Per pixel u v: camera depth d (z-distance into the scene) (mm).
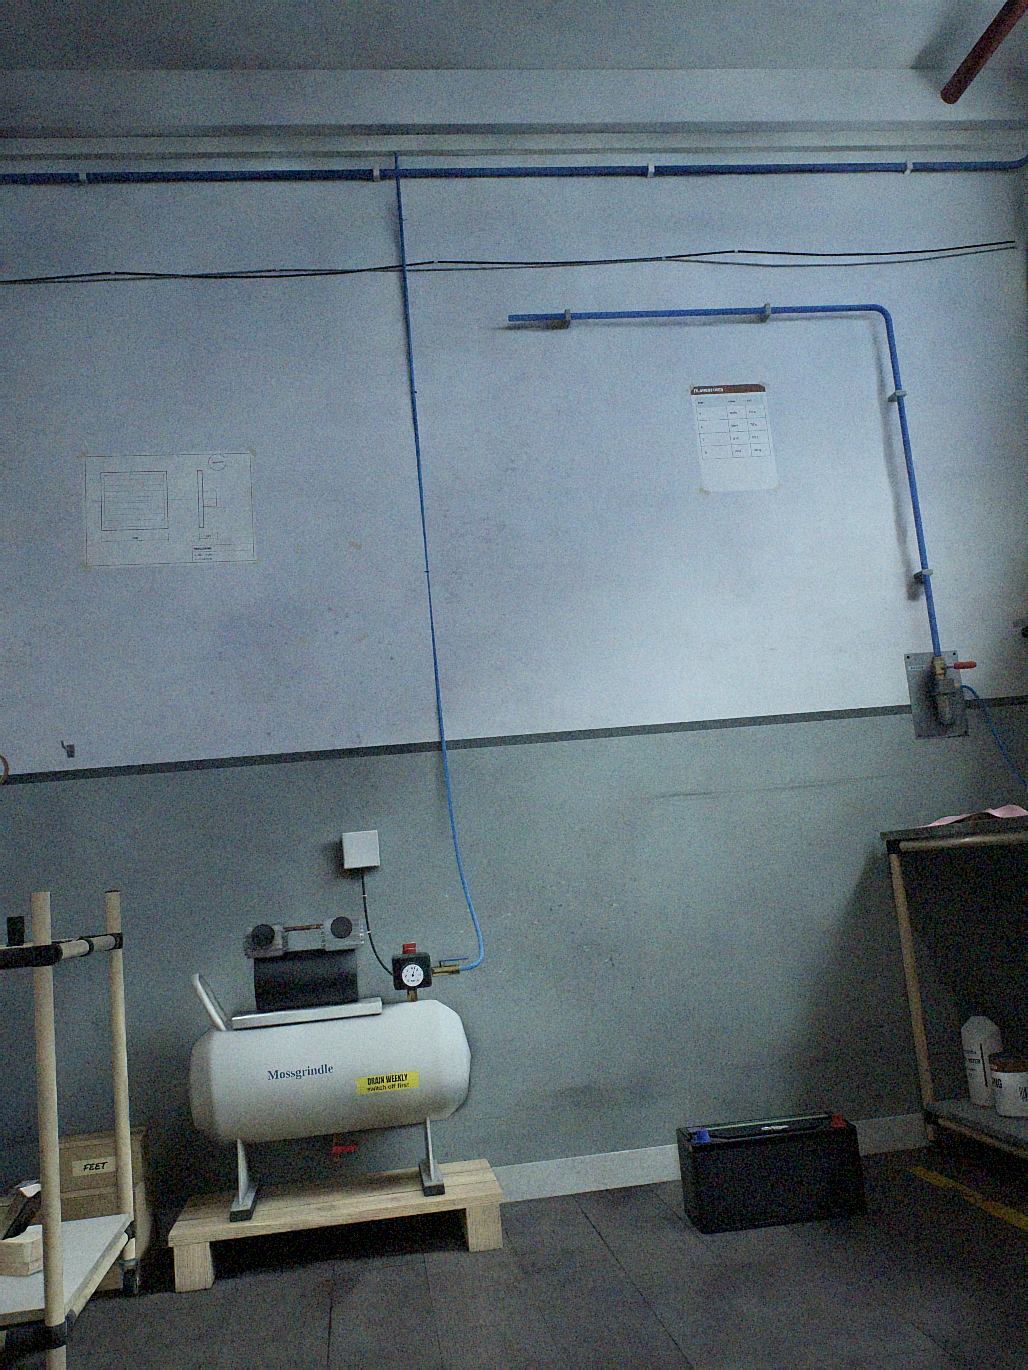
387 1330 2150
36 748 2963
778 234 3444
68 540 3054
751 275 3412
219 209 3245
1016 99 3534
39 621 3013
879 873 3181
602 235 3374
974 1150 2995
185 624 3057
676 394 3326
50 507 3061
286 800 3019
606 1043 3023
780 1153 2567
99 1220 2440
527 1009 3012
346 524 3151
